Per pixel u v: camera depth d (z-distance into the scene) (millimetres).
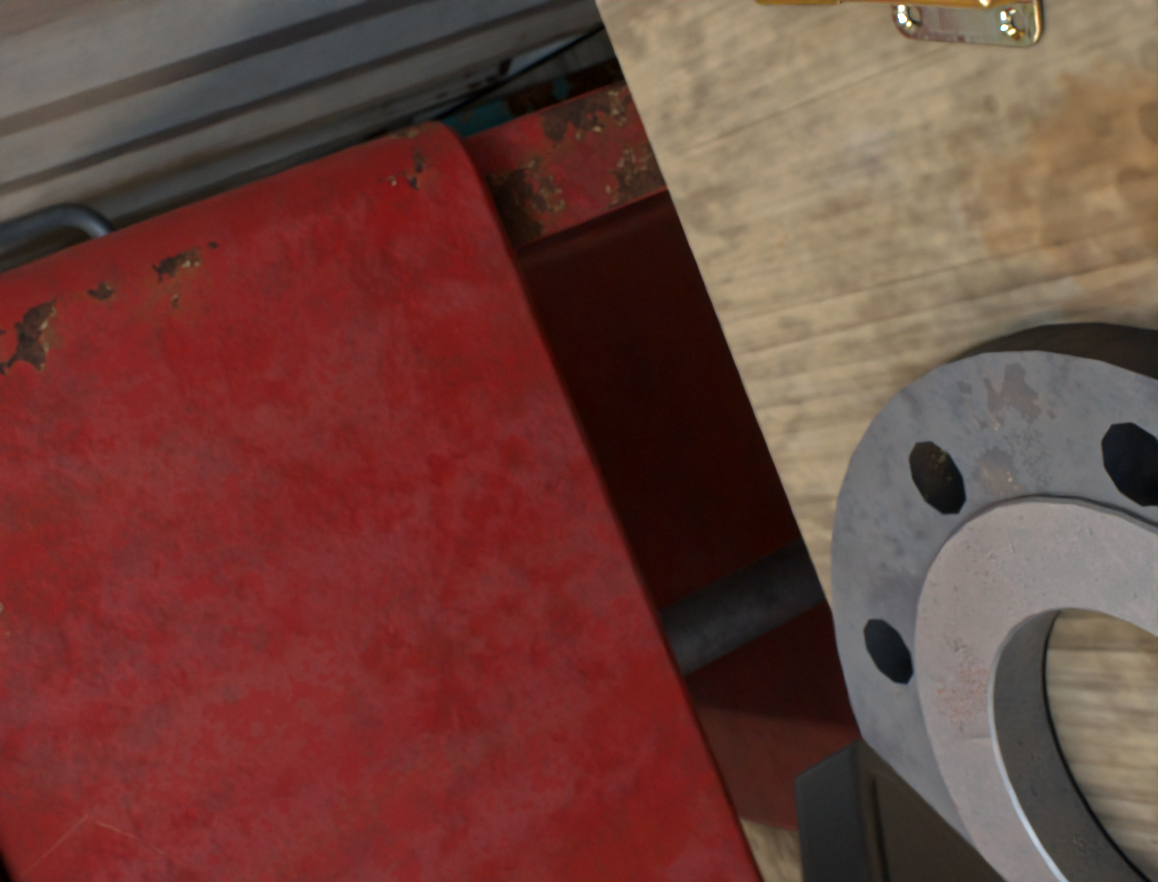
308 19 1037
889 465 430
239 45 1033
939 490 426
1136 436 373
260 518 575
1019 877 447
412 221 603
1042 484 387
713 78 456
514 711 608
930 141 399
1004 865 451
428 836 593
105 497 555
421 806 592
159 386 564
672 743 633
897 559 442
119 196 1795
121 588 556
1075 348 368
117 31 954
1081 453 374
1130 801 430
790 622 938
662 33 466
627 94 652
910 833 103
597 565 624
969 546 413
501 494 611
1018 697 435
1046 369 373
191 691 563
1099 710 427
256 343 578
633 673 628
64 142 1230
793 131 438
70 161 1254
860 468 440
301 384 584
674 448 967
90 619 551
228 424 573
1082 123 361
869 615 461
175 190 1840
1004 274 396
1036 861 439
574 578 620
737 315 488
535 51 1940
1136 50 343
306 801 576
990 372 387
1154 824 426
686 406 940
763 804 1039
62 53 944
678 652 835
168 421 565
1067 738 441
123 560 556
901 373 439
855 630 469
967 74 382
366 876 583
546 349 622
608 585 626
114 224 2074
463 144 616
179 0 960
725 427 917
